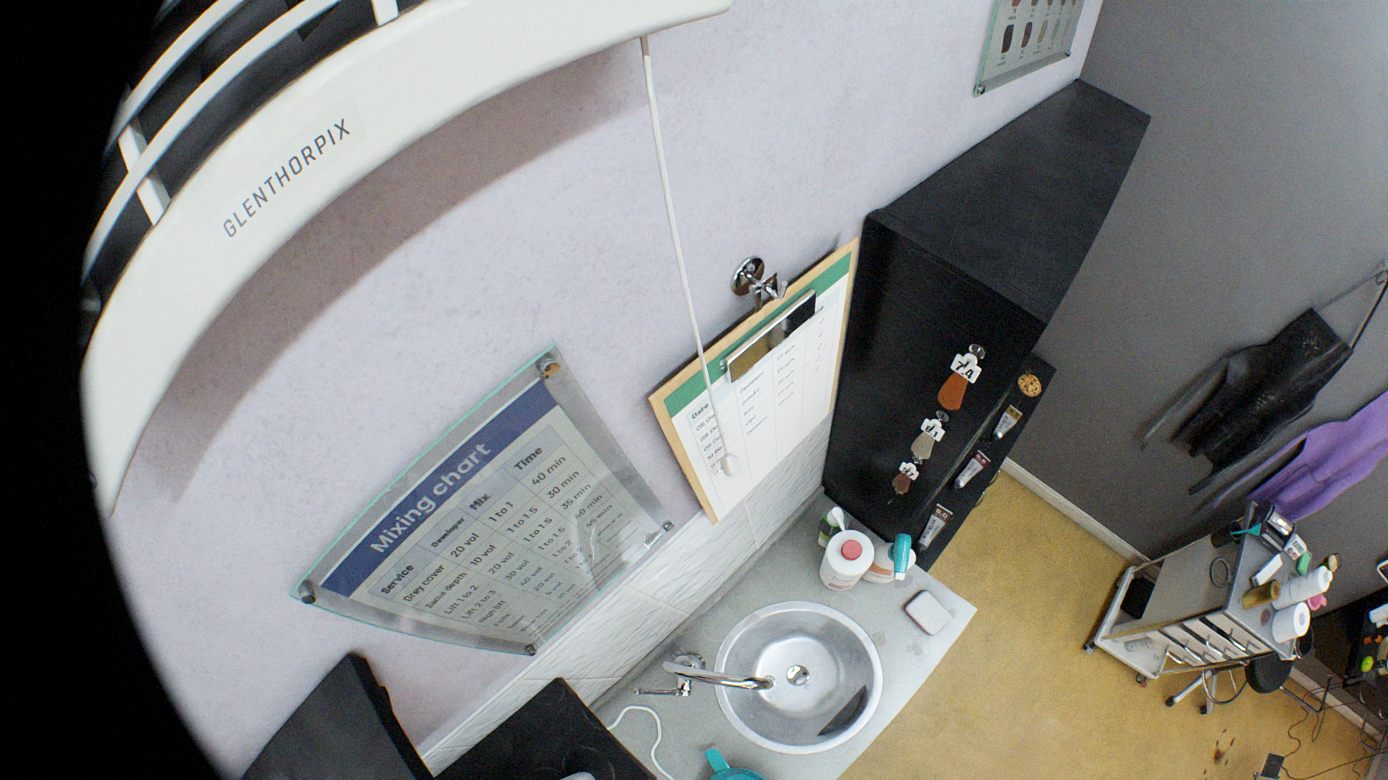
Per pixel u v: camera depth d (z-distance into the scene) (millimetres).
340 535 141
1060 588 1670
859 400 665
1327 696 895
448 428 195
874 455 740
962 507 1144
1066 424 1604
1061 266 417
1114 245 1094
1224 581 882
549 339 230
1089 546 1783
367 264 122
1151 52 717
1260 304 834
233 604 68
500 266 181
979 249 421
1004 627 1579
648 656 738
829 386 586
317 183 60
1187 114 744
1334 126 461
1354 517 736
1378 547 645
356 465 148
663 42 179
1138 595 1469
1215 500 1230
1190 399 1106
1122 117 731
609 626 511
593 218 212
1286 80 505
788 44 238
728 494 522
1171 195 892
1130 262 1084
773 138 282
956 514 1132
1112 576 1686
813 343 468
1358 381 645
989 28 402
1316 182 567
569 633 427
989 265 408
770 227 338
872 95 335
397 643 204
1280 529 883
